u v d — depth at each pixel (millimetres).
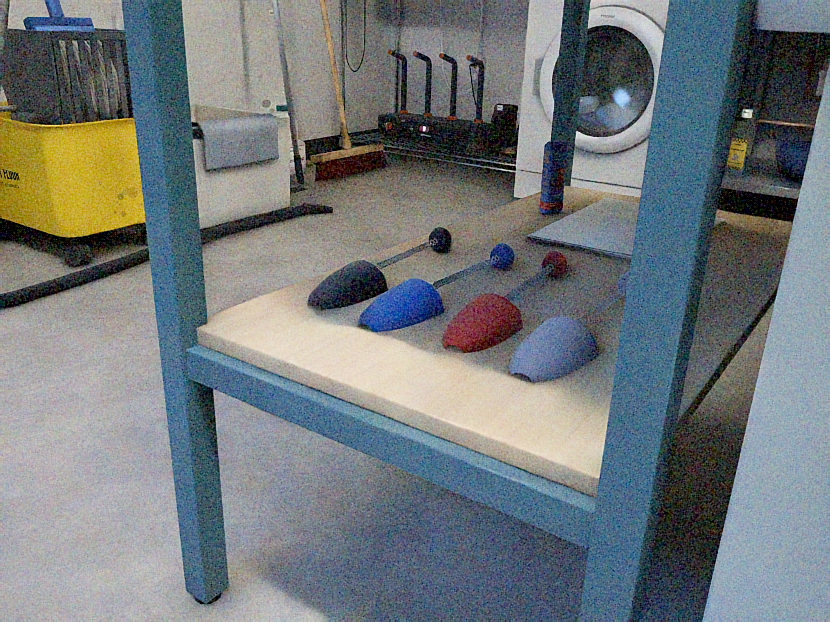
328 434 637
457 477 566
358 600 859
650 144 405
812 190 363
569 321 695
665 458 478
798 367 391
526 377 648
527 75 2553
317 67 3186
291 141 2969
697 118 388
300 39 3066
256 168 2367
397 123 3353
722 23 368
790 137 2708
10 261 1926
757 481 422
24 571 886
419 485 1072
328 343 701
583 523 512
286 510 1009
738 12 364
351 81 3388
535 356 653
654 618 848
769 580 435
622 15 2274
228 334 713
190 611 836
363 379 635
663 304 428
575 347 670
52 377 1342
